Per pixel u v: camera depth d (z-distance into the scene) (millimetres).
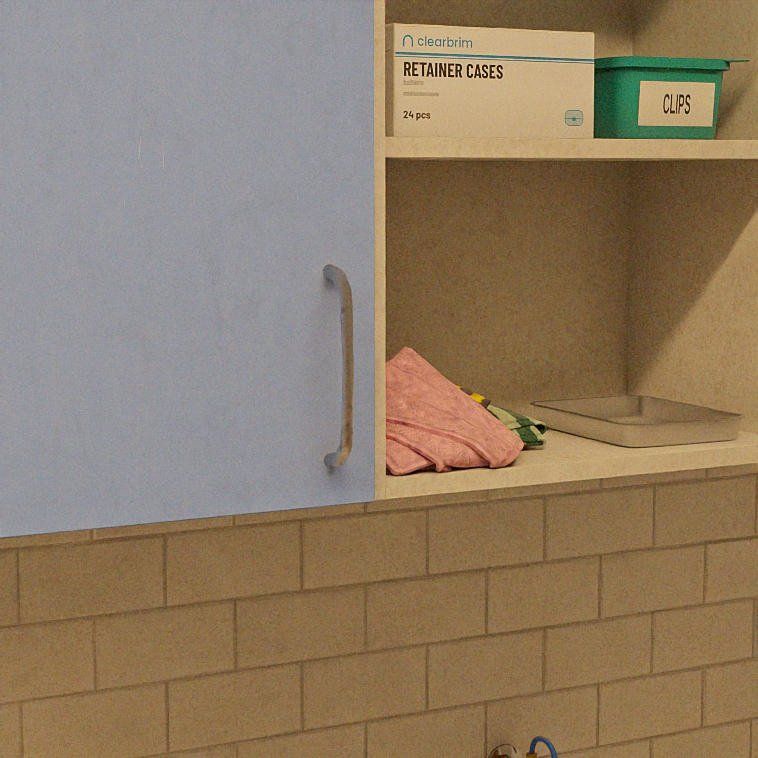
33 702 1746
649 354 1981
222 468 1464
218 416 1457
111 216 1397
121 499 1425
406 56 1580
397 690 1939
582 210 1968
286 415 1486
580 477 1655
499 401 1943
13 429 1378
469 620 1973
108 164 1391
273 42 1446
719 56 1845
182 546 1802
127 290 1409
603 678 2068
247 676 1852
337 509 1881
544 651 2027
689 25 1886
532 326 1953
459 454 1591
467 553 1963
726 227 1851
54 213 1375
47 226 1374
